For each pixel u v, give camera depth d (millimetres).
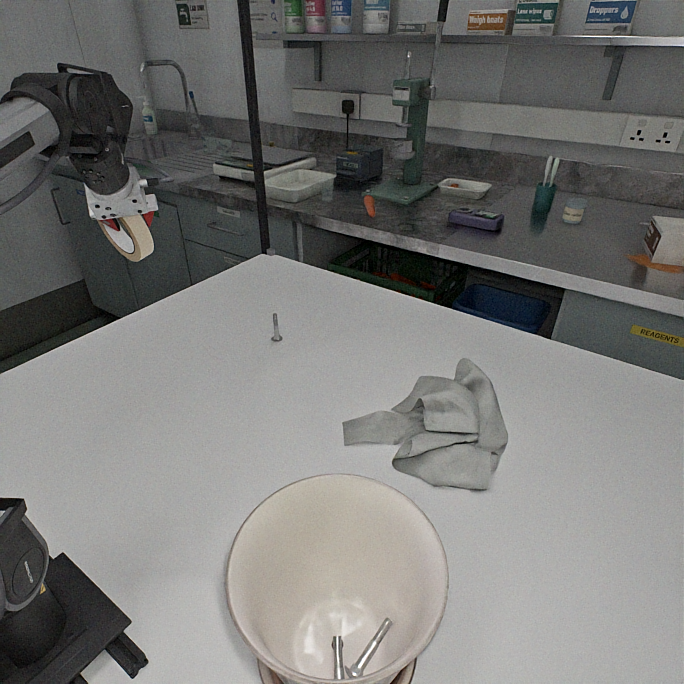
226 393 852
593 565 579
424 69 1664
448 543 603
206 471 700
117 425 781
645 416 807
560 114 1459
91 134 531
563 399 843
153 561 581
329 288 1205
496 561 583
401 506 455
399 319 1076
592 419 800
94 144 534
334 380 886
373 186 1620
